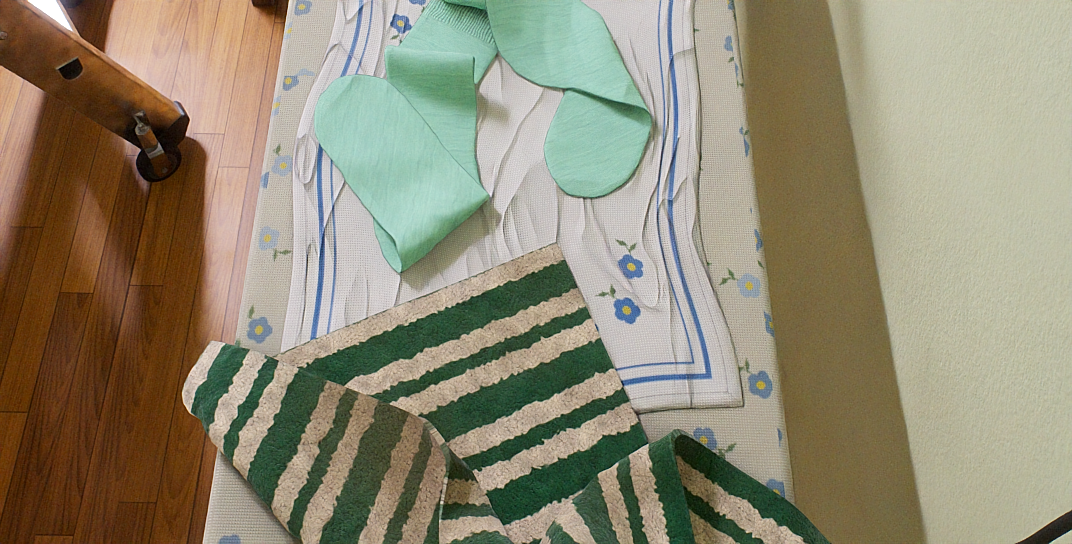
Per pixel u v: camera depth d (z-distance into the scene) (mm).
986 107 604
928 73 690
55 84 1470
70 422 1496
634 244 666
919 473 697
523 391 612
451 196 671
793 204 1023
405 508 574
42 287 1604
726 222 675
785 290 1048
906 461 720
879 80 784
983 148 608
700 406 612
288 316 640
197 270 1619
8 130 1750
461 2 754
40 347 1554
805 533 574
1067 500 510
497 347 626
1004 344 578
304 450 588
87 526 1423
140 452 1475
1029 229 552
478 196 670
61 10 1504
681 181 690
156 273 1616
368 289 650
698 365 625
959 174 640
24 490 1447
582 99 720
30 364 1541
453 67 705
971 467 618
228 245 1641
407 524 569
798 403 995
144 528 1422
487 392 611
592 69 726
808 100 975
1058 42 525
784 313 1051
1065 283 515
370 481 581
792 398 1017
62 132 1748
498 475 588
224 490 587
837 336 878
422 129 705
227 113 1768
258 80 1803
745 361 627
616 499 571
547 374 617
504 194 685
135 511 1433
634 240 668
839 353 872
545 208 679
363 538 560
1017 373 563
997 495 584
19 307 1587
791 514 578
